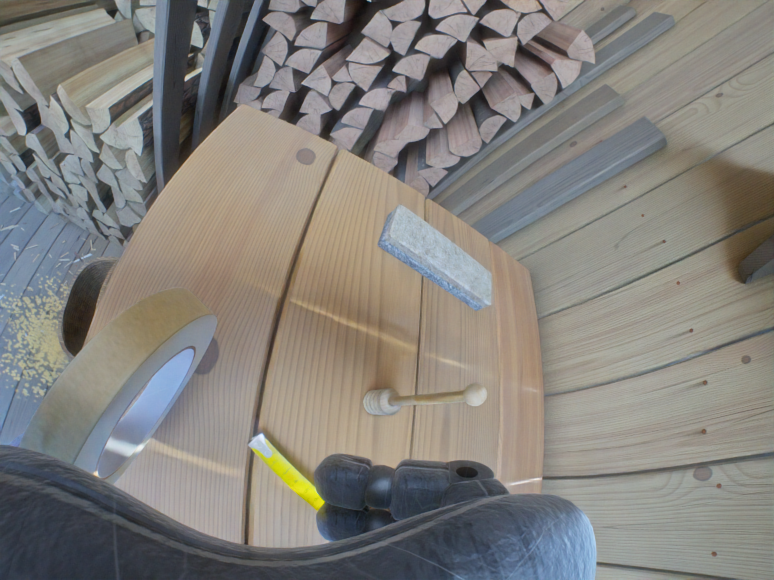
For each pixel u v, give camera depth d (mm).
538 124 567
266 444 147
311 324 205
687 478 147
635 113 320
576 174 411
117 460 65
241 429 147
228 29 297
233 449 138
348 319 226
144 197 455
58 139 232
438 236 297
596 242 378
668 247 260
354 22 551
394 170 977
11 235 334
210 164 188
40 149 226
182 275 154
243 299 179
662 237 270
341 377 205
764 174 125
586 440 290
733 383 141
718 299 181
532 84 461
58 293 454
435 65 686
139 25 255
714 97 173
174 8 150
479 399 128
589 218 399
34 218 403
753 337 132
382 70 644
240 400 154
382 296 255
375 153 727
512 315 386
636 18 289
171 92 279
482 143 714
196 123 468
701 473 136
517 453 296
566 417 333
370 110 596
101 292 364
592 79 416
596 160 374
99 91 222
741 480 96
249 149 218
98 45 195
